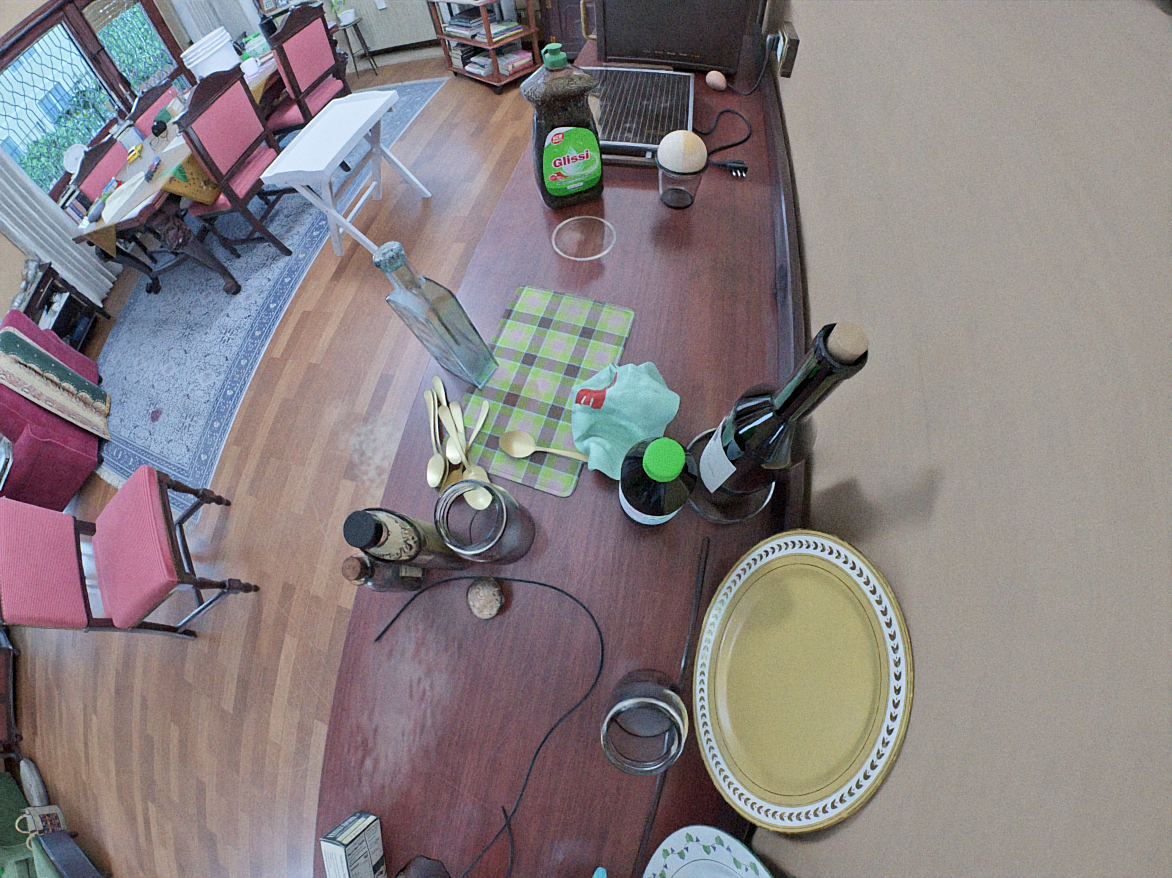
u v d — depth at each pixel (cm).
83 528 88.7
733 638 40.0
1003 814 8.7
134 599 84.1
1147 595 6.6
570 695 41.9
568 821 36.1
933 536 22.3
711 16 70.9
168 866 73.2
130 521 92.1
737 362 55.6
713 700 37.9
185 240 144.3
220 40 128.5
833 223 46.4
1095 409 11.2
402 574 41.4
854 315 39.3
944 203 23.5
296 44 145.0
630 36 79.8
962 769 12.8
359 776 38.1
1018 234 16.2
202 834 87.2
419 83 260.6
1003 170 16.7
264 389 164.7
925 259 26.5
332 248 194.2
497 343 58.3
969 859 8.8
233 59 144.4
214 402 164.0
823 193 50.1
